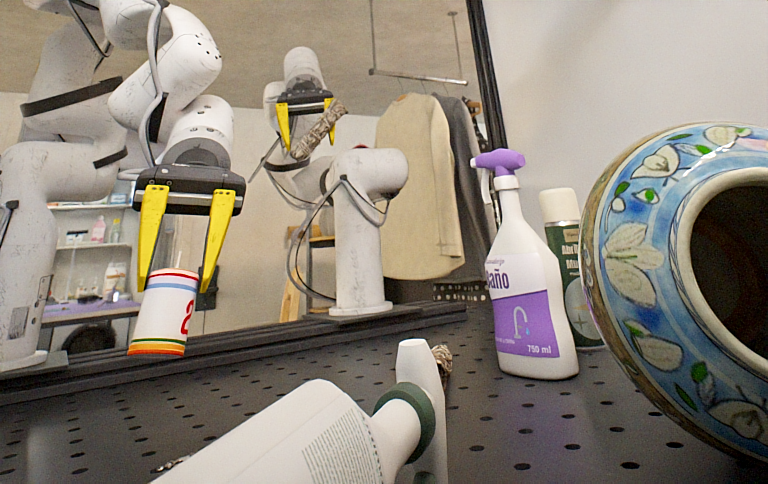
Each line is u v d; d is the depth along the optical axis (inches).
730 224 19.53
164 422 20.56
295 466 6.56
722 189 11.78
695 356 11.18
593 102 47.93
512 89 57.44
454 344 31.13
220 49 103.37
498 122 57.64
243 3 85.72
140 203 19.93
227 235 128.49
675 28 42.27
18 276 28.66
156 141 24.43
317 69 41.54
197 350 30.54
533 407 18.47
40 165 31.23
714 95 38.75
